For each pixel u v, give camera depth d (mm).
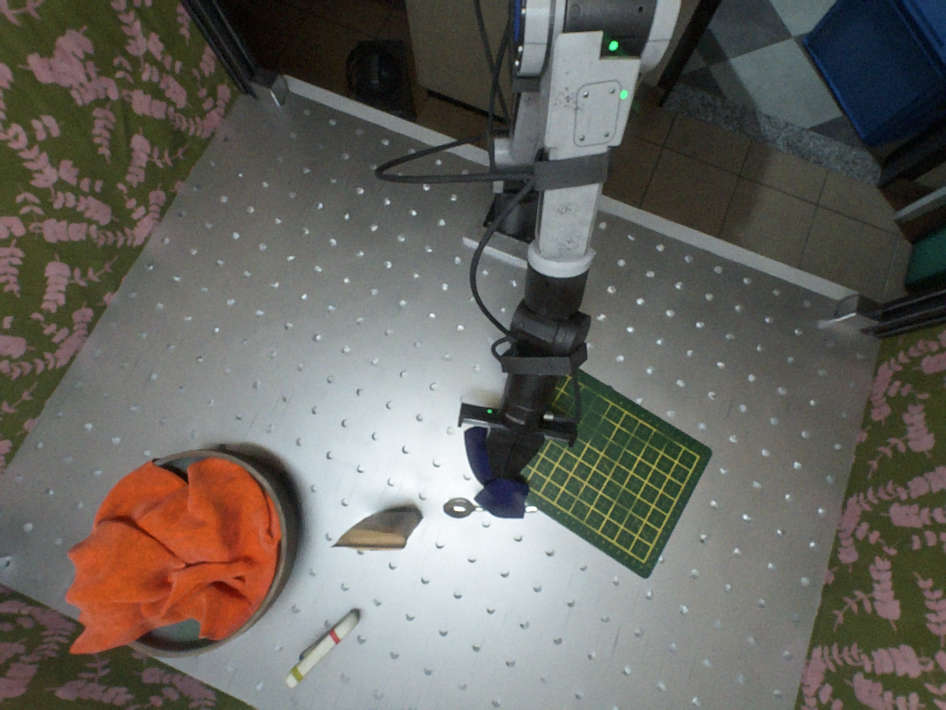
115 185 568
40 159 479
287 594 553
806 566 569
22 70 436
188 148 649
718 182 1593
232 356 613
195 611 489
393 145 684
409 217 660
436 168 677
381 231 655
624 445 593
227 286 634
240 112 692
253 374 609
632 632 550
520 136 427
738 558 569
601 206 671
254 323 623
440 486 582
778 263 657
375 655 541
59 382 602
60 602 548
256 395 603
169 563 469
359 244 650
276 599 499
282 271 640
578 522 573
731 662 545
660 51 245
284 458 587
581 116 259
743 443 599
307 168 678
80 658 492
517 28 250
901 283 1524
